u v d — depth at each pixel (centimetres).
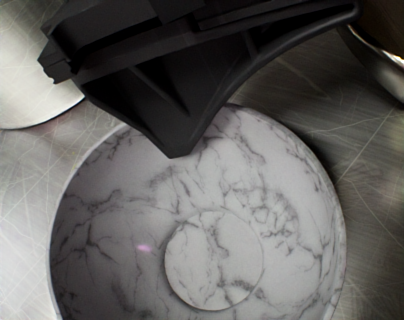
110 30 9.4
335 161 20.4
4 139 27.4
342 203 19.4
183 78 14.0
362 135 20.6
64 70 9.7
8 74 20.7
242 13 9.5
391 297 16.9
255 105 23.0
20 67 20.8
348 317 17.1
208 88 14.5
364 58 15.2
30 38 19.6
